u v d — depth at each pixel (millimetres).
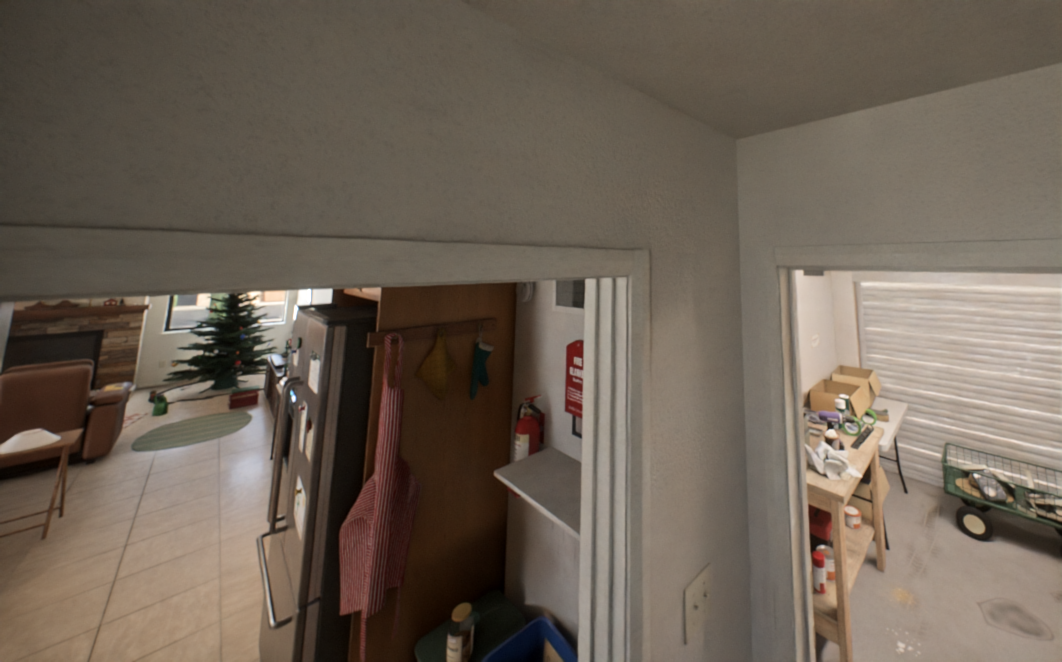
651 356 881
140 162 361
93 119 344
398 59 535
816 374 3520
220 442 4301
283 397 1802
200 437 4412
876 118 1017
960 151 893
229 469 3740
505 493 1990
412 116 542
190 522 2977
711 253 1115
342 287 467
